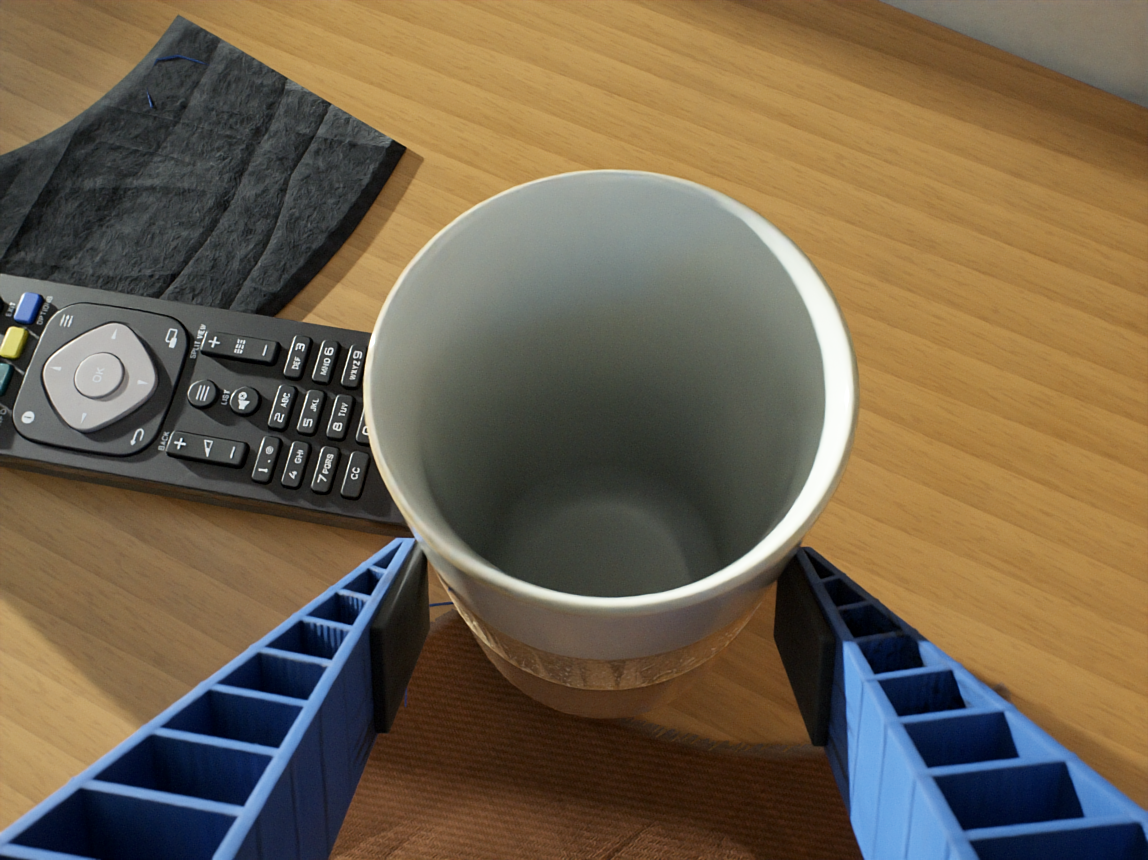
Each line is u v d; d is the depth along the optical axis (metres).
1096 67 0.314
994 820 0.096
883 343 0.280
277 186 0.306
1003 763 0.095
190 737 0.099
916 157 0.302
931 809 0.088
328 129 0.313
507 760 0.243
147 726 0.101
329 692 0.109
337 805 0.114
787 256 0.143
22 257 0.300
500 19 0.327
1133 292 0.283
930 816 0.089
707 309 0.167
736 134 0.307
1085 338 0.278
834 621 0.128
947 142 0.303
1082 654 0.248
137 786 0.099
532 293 0.168
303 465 0.249
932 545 0.259
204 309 0.267
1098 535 0.259
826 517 0.263
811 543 0.261
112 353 0.261
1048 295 0.284
